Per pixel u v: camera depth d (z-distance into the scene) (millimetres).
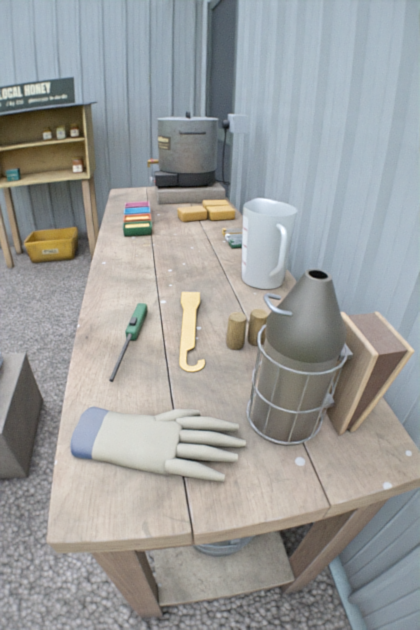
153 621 830
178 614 852
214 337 719
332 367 425
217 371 636
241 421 540
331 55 822
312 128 968
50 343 1936
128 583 575
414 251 659
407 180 646
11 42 2138
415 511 655
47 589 878
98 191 3040
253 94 1500
